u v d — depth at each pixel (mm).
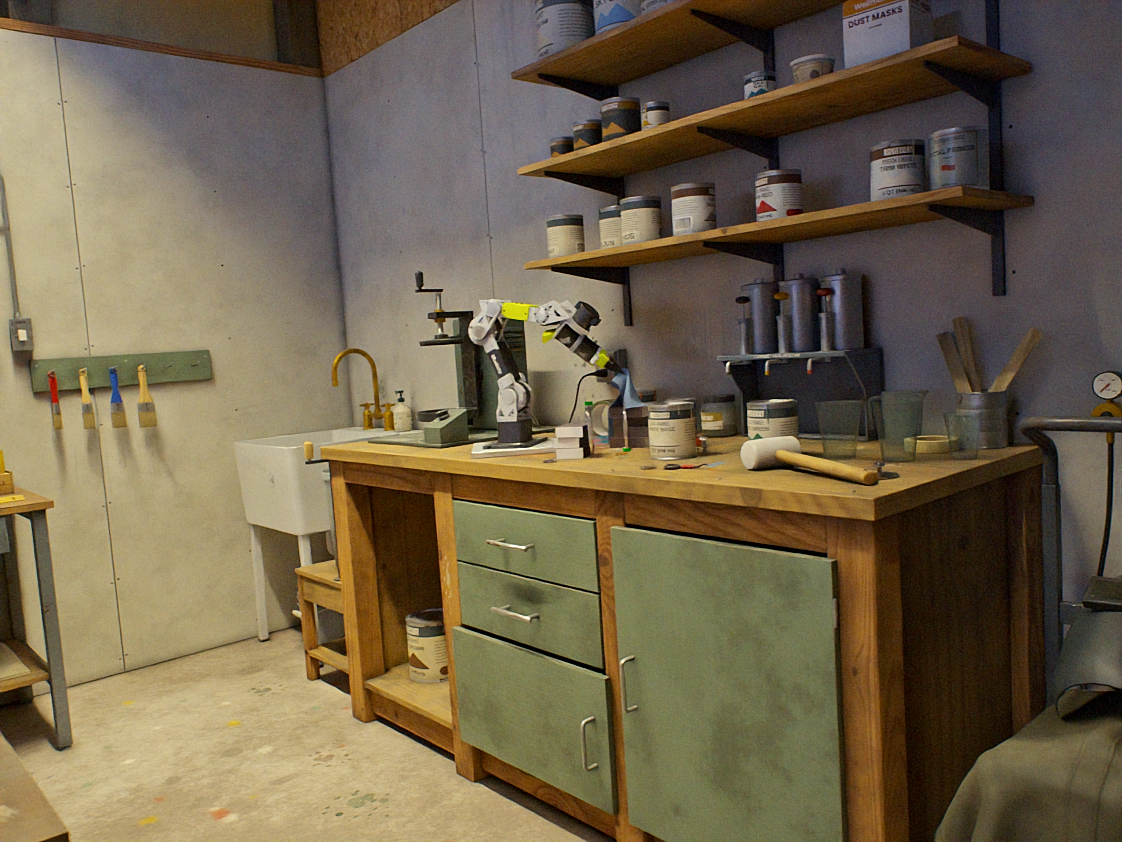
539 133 3021
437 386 3642
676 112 2575
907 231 2101
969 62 1754
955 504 1746
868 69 1770
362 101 3841
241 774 2612
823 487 1573
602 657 2010
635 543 1865
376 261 3894
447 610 2470
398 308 3801
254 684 3337
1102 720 1412
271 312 3929
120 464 3537
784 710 1625
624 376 2352
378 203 3831
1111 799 1269
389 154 3726
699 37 2325
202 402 3741
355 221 3991
